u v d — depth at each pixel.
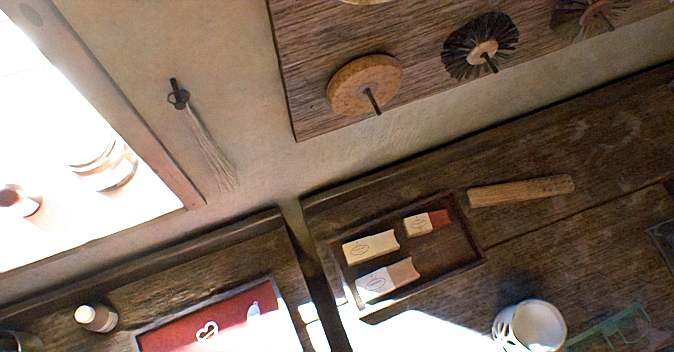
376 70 0.612
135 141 0.627
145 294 1.055
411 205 1.069
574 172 1.112
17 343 0.998
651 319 1.017
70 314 1.046
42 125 0.909
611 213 1.083
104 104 0.542
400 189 1.109
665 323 1.015
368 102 0.661
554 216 1.084
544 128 1.146
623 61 1.039
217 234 1.007
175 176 0.748
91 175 0.793
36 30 0.424
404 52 0.647
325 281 1.909
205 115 0.657
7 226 0.855
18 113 0.917
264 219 1.015
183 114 0.593
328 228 1.087
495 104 0.995
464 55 0.645
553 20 0.716
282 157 0.857
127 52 0.505
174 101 0.606
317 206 1.051
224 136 0.723
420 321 1.026
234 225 1.012
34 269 0.900
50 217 0.858
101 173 0.798
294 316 1.035
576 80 1.039
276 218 1.025
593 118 1.148
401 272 1.018
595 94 1.089
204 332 1.019
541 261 1.056
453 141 1.101
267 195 0.988
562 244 1.066
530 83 0.963
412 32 0.613
